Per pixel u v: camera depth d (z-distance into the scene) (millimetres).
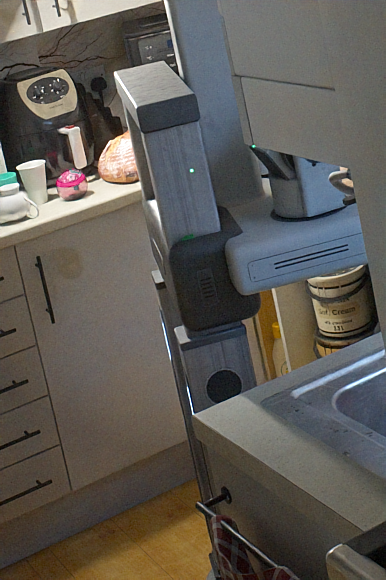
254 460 1840
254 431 1919
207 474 2321
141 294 3510
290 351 3548
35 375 3370
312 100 1446
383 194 1349
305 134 1480
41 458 3389
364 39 1306
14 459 3352
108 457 3484
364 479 1718
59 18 3630
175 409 3577
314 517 1709
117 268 3472
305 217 2269
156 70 2523
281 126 1526
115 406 3487
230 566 1786
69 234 3399
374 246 1392
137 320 3508
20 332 3345
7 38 3558
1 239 3271
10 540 3426
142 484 3610
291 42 1454
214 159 2413
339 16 1337
